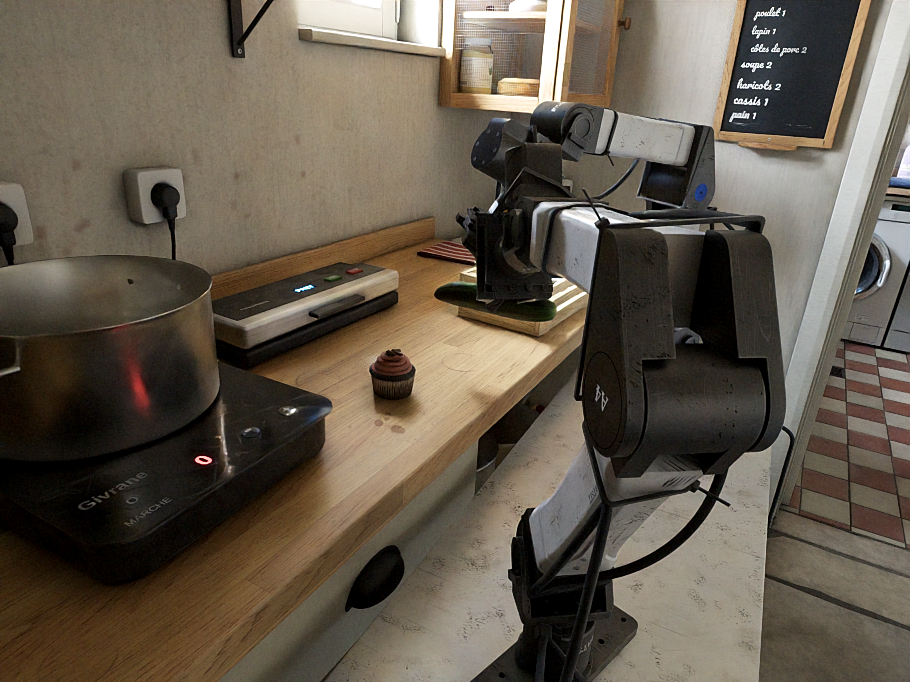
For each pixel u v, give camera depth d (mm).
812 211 1684
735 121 1701
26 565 536
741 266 331
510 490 831
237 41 1056
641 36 1766
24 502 519
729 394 321
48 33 814
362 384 887
